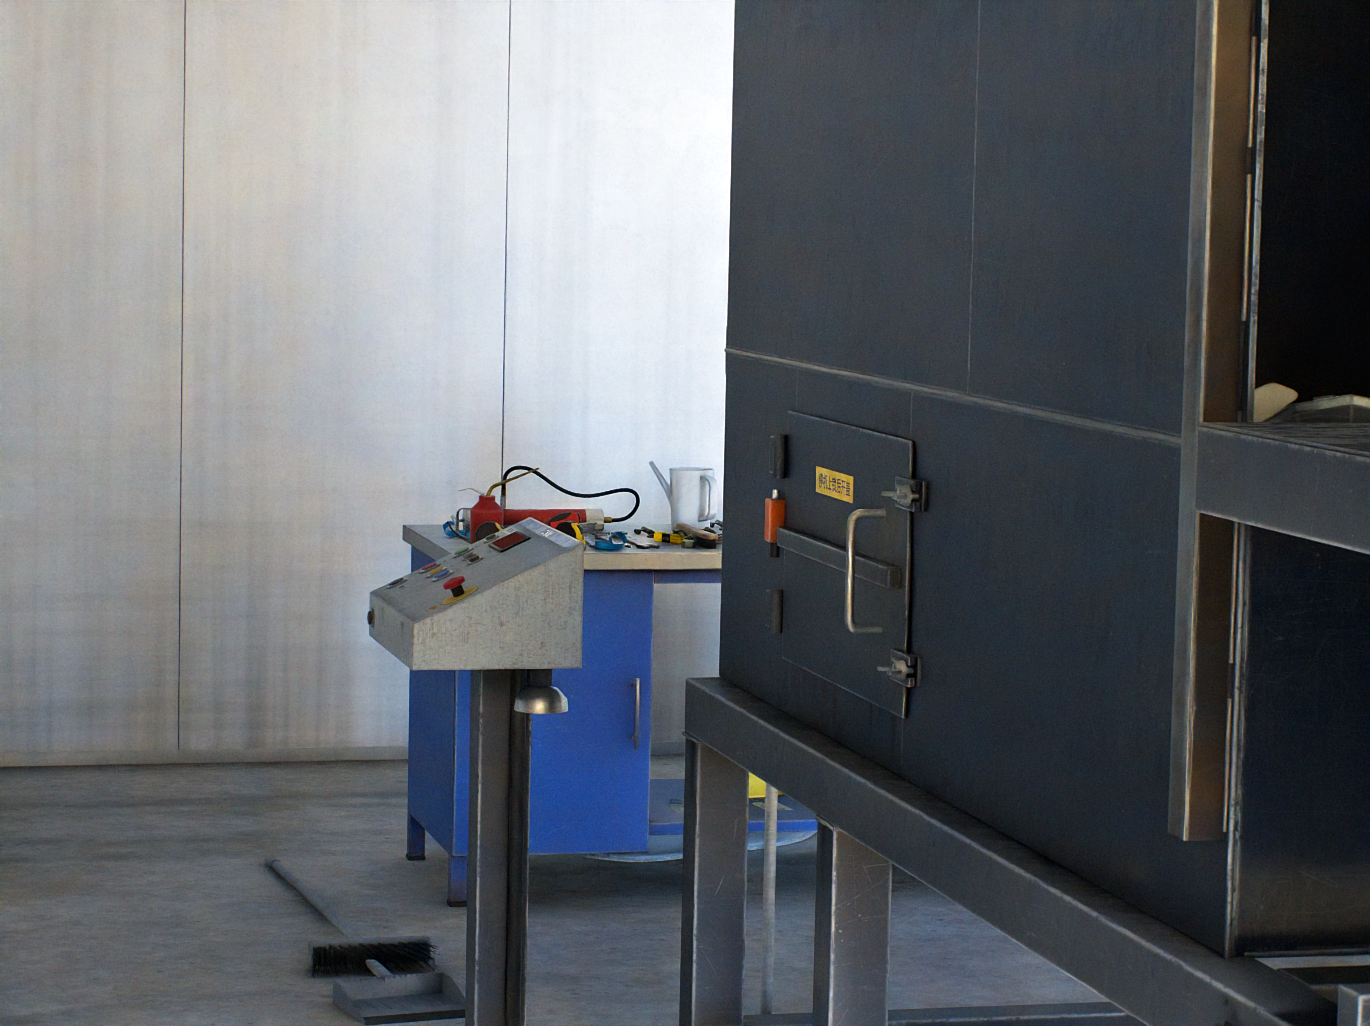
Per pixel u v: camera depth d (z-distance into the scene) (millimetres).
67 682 10316
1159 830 4164
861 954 5289
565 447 10608
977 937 8236
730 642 6072
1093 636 4375
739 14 6009
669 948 8043
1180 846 4101
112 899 8448
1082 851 4413
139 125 10213
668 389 10668
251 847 9139
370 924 8230
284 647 10460
